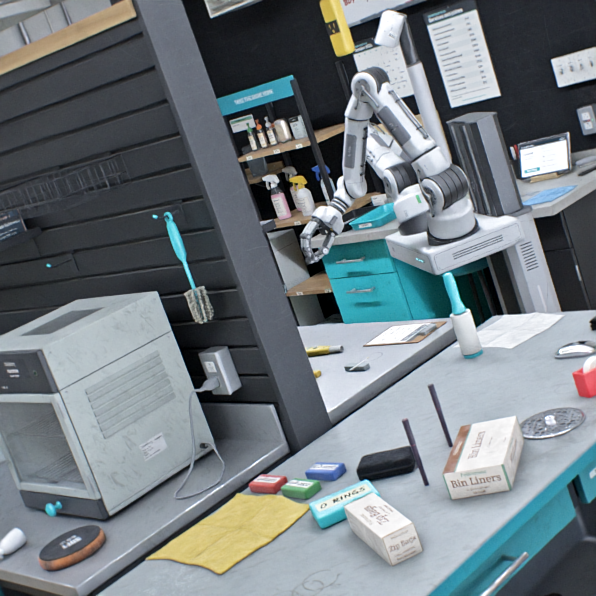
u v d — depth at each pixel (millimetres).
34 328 2804
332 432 2727
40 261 3222
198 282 2724
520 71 4843
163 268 2810
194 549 2333
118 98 2653
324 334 3544
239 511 2441
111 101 2677
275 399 2693
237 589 2103
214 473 2675
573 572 3040
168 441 2722
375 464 2355
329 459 2564
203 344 2815
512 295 3850
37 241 3188
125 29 2532
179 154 2576
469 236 3562
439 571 1913
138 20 2488
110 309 2697
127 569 2408
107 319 2629
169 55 2514
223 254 2610
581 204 4360
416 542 1993
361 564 2029
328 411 2823
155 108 2571
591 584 2959
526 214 3703
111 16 2529
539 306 3763
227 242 2590
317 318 6200
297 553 2160
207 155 2567
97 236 2959
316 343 3474
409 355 3038
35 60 2827
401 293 5032
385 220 4980
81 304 2911
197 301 2677
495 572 2039
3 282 3430
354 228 5074
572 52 4639
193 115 2547
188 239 2682
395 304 5085
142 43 2510
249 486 2528
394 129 3520
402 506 2200
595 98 4648
